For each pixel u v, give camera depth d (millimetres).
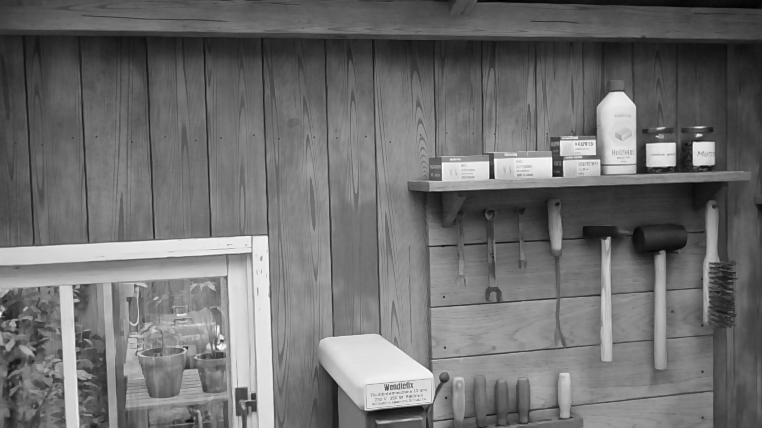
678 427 2020
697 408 2031
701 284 2016
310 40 1768
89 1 1587
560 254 1867
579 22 1847
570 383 1902
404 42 1820
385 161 1823
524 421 1878
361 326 1828
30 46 1629
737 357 2079
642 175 1816
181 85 1705
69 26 1580
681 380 2016
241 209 1749
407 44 1822
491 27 1795
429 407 1573
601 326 1894
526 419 1879
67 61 1648
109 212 1682
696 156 1900
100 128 1670
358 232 1816
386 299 1840
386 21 1736
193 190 1722
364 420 1466
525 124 1902
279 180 1766
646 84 1975
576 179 1776
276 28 1679
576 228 1924
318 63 1775
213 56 1719
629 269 1964
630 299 1969
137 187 1694
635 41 1943
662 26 1900
